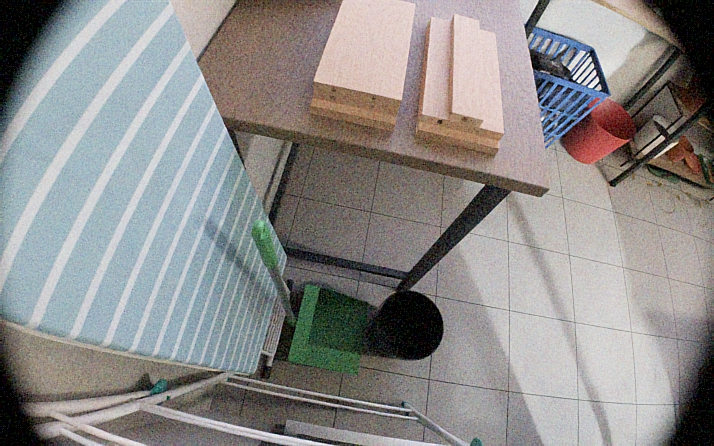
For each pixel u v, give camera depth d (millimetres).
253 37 556
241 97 494
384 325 1168
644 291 1362
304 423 1014
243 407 1011
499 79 538
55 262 222
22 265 193
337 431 1014
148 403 454
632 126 1462
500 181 500
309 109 499
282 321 1023
